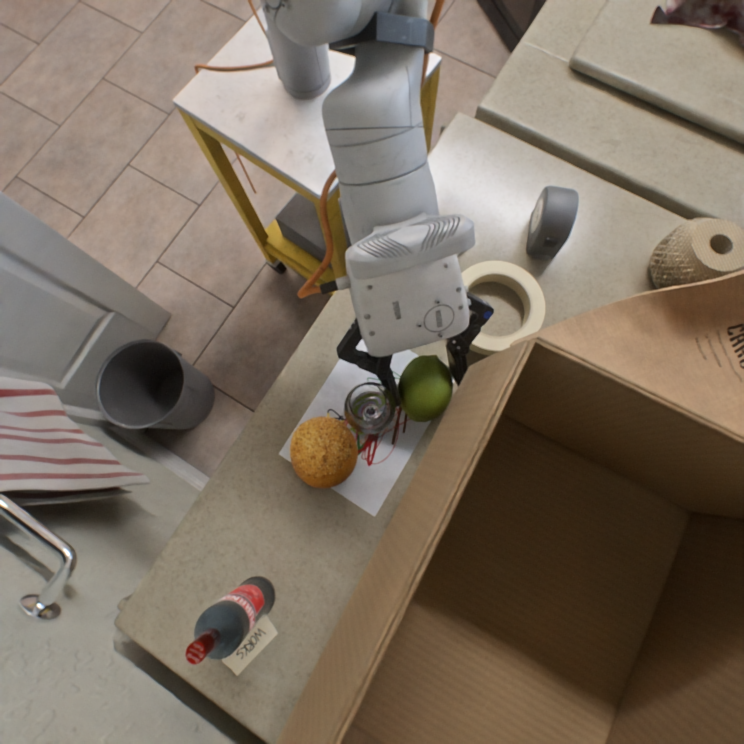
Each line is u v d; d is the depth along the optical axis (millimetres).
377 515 488
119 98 1744
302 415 516
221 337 1505
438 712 440
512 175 579
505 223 564
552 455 493
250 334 1504
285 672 456
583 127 593
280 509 493
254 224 1244
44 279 1029
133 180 1656
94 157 1685
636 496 480
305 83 797
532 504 481
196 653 322
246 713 448
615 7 612
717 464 322
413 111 305
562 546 470
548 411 411
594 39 600
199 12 1830
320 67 782
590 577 463
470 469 272
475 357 525
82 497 682
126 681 469
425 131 992
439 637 455
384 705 443
